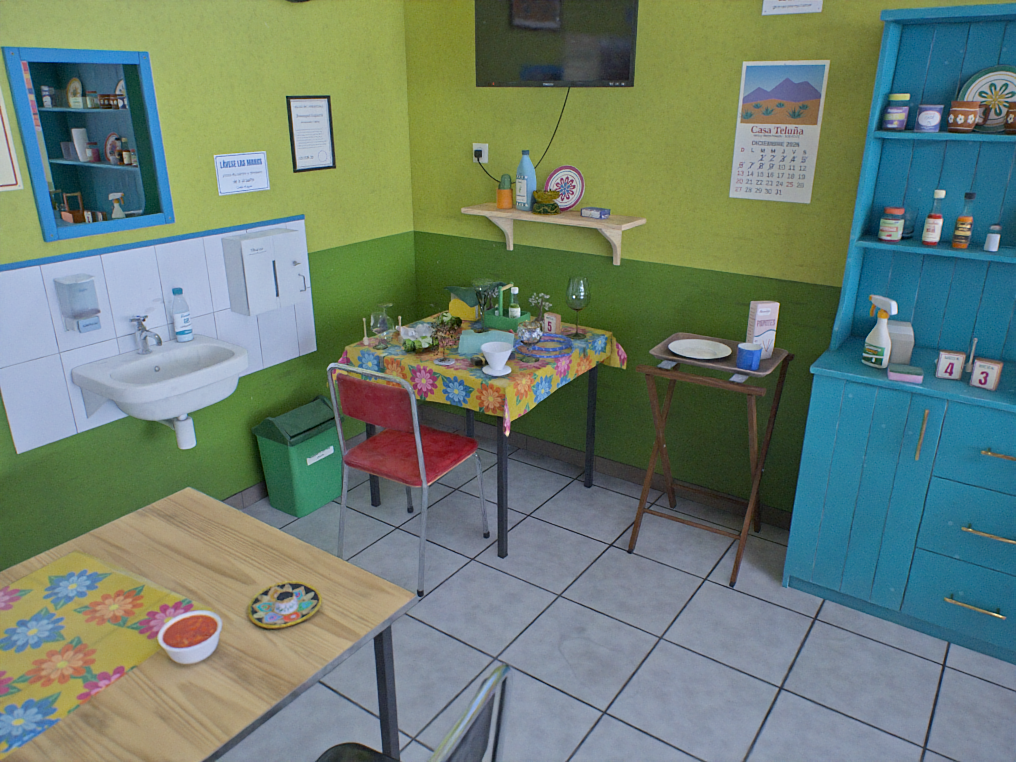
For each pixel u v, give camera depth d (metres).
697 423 3.293
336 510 3.346
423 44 3.528
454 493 3.484
